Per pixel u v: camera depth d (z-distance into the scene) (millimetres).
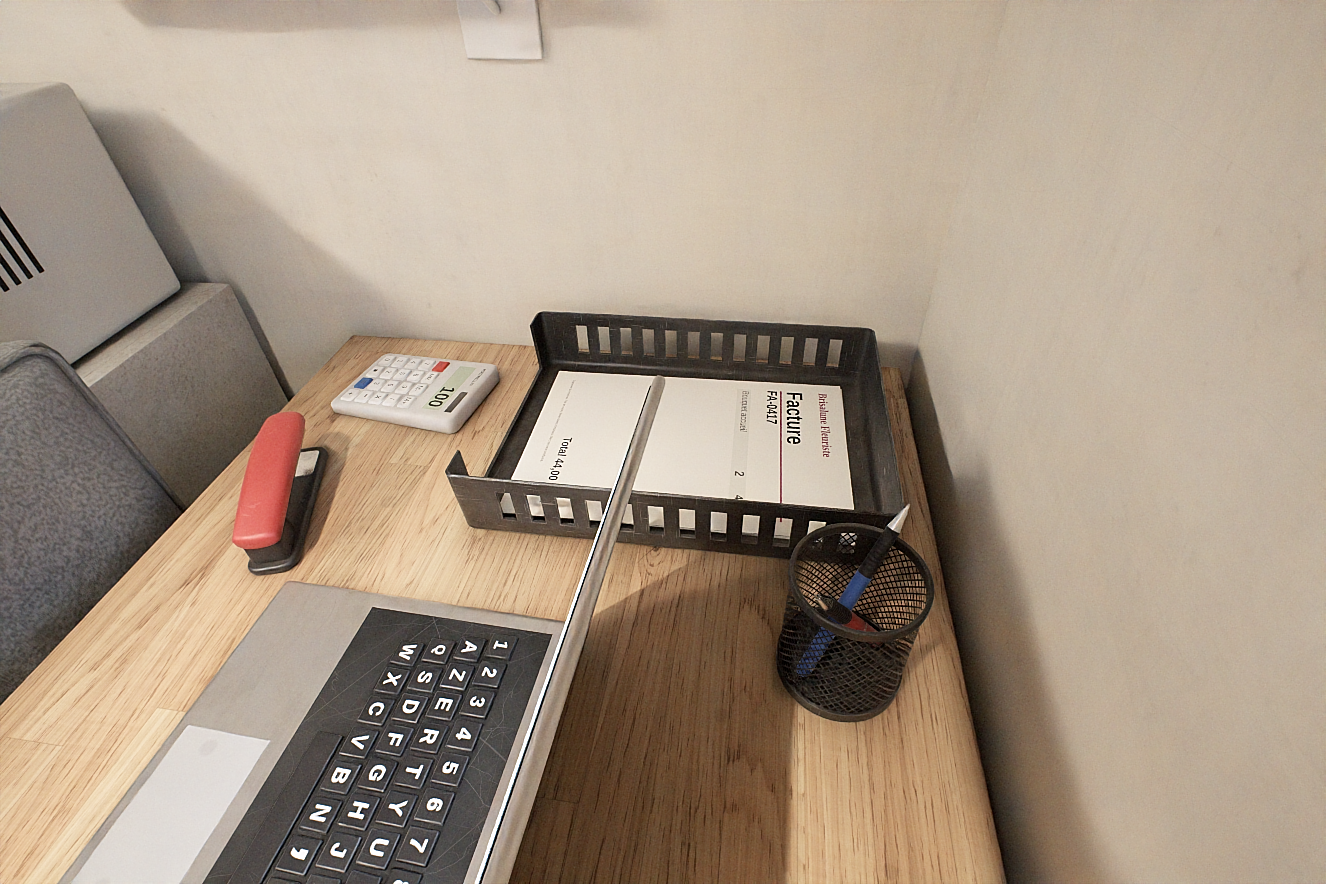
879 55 544
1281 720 205
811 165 608
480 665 436
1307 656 197
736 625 475
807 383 688
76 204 633
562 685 193
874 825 373
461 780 383
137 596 510
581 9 555
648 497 490
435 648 446
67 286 631
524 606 493
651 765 402
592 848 369
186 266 791
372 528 557
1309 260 208
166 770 392
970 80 546
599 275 715
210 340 757
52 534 512
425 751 394
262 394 844
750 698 433
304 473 598
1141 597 281
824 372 688
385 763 389
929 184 603
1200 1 272
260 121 661
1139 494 288
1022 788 379
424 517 565
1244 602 223
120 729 429
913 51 539
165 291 734
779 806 382
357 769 387
